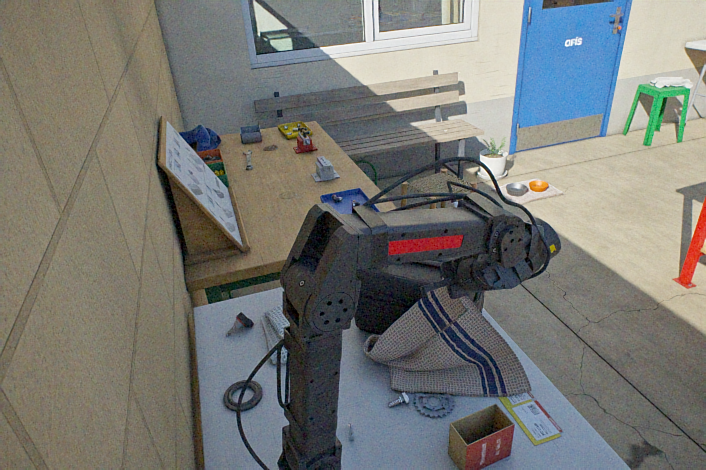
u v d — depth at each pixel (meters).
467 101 3.877
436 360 0.902
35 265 0.340
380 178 3.947
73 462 0.331
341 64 3.436
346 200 1.611
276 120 3.344
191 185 1.300
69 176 0.464
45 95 0.444
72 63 0.572
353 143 3.388
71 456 0.330
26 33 0.429
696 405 1.891
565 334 2.274
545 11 3.737
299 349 0.558
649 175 3.701
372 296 0.980
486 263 0.671
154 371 0.655
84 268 0.448
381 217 0.557
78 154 0.512
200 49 3.114
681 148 4.119
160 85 1.930
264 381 0.947
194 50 3.106
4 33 0.376
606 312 2.389
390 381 0.928
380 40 3.495
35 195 0.368
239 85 3.287
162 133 1.392
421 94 3.728
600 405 1.919
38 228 0.359
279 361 0.605
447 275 0.776
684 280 2.524
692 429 1.802
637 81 4.312
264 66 3.310
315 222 0.537
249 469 0.785
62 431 0.325
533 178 3.781
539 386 0.895
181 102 3.222
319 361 0.561
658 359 2.106
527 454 0.778
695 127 4.533
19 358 0.287
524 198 3.475
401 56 3.544
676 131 4.473
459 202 0.640
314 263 0.549
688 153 4.018
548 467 0.757
